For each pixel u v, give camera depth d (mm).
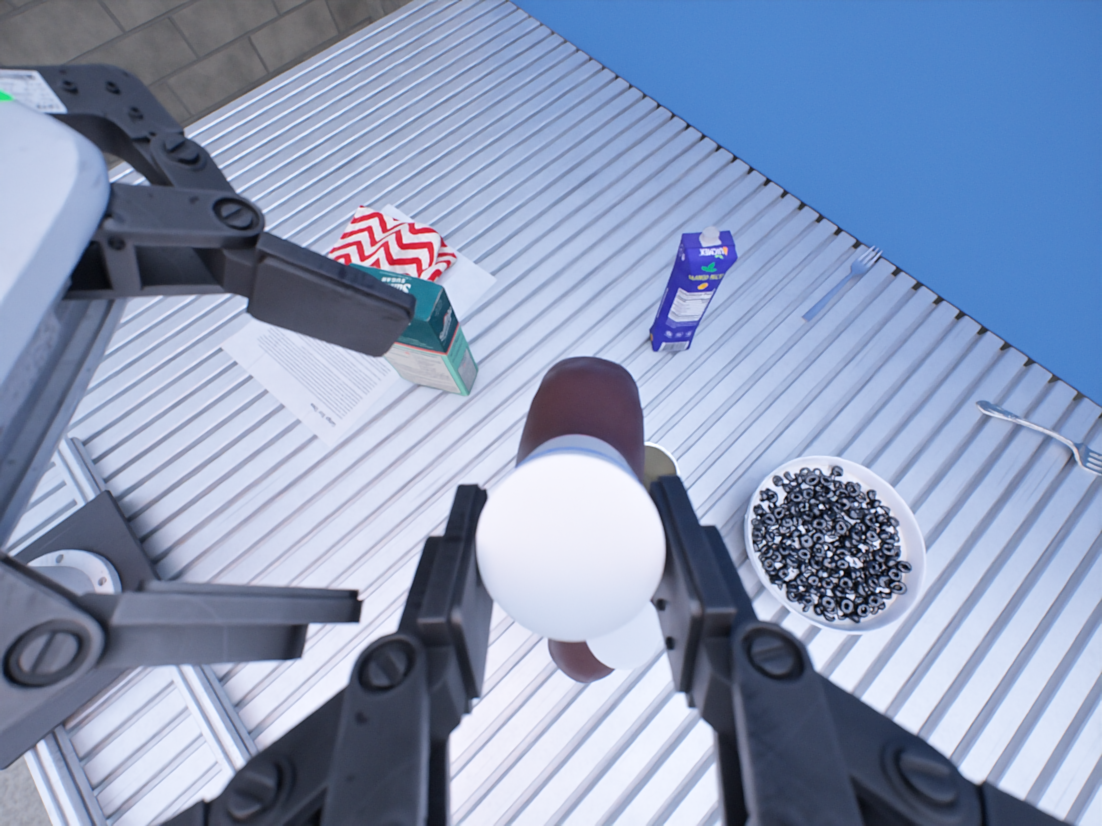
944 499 481
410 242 583
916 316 556
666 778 403
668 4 579
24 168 79
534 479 92
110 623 71
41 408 104
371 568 469
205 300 585
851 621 398
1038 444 511
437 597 80
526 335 558
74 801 391
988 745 407
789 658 70
